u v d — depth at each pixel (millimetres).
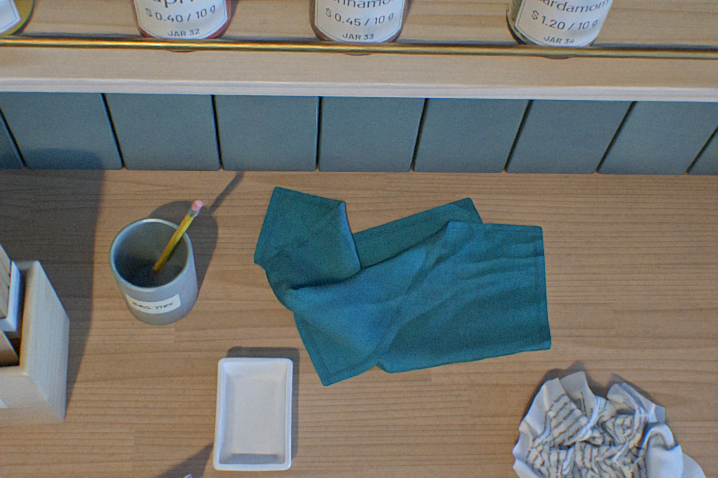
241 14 710
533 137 954
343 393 901
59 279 932
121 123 911
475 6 729
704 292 972
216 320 924
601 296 963
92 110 891
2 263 750
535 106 907
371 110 905
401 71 697
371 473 870
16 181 975
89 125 913
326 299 900
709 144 977
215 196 983
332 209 967
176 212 972
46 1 704
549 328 937
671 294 969
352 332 899
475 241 978
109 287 932
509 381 917
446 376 915
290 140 946
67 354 896
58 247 946
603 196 1014
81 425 871
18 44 645
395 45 663
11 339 790
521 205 1003
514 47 669
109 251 855
